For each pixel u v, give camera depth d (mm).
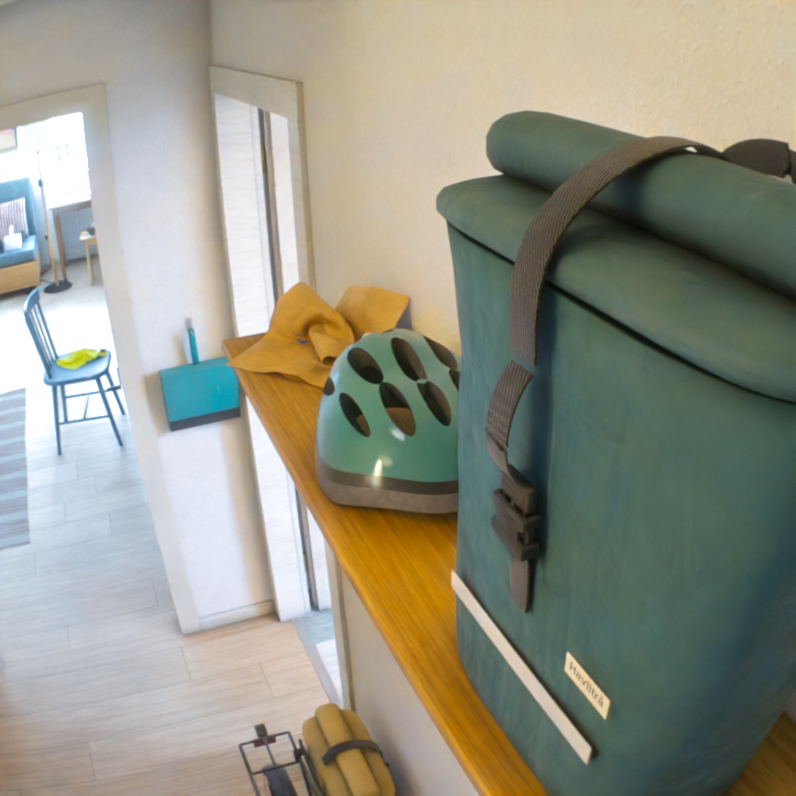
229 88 1903
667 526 321
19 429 4467
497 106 765
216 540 2869
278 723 2585
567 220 345
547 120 445
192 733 2530
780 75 424
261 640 2957
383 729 1855
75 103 2024
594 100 618
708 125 503
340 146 1237
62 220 7348
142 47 2043
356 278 1300
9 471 4044
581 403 357
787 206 283
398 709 1666
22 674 2720
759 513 284
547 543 418
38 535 3542
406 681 1550
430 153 936
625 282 316
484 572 505
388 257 1143
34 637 2917
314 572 3003
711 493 297
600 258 337
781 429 265
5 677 2693
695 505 305
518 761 520
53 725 2503
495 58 744
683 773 398
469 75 801
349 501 784
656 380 304
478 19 753
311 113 1345
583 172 358
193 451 2678
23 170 6951
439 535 761
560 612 420
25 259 6530
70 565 3348
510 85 732
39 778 2261
